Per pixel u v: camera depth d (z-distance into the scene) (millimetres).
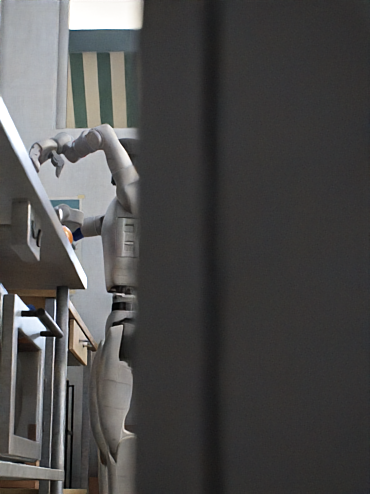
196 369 448
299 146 444
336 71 442
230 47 472
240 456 430
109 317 2749
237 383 437
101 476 2785
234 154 460
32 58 4978
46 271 2676
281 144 449
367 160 427
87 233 3001
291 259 436
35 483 3112
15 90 4946
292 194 442
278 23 462
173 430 448
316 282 428
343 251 425
